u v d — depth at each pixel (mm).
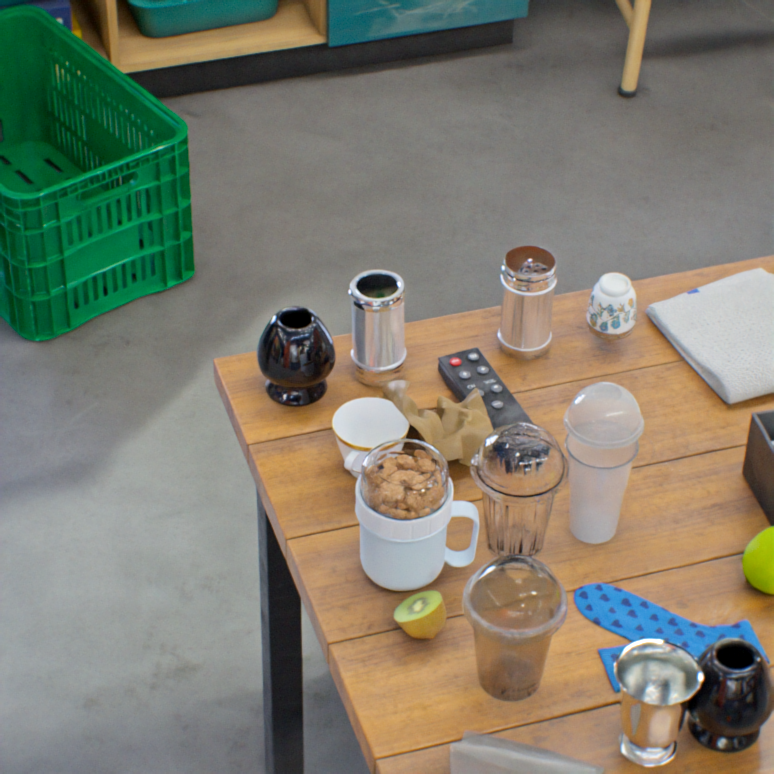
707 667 2107
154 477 3552
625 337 2607
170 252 3901
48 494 3518
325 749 3122
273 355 2493
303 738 2961
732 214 4129
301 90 4436
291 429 2508
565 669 2232
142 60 4294
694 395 2563
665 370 2597
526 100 4419
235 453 3599
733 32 4631
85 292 3897
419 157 4259
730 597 2312
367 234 4065
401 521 2225
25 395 3703
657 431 2513
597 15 4676
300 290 3933
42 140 4257
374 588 2316
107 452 3597
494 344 2630
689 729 2167
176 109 4377
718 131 4343
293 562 2353
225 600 3344
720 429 2517
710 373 2581
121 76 3904
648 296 2705
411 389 2564
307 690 3207
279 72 4456
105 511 3490
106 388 3720
